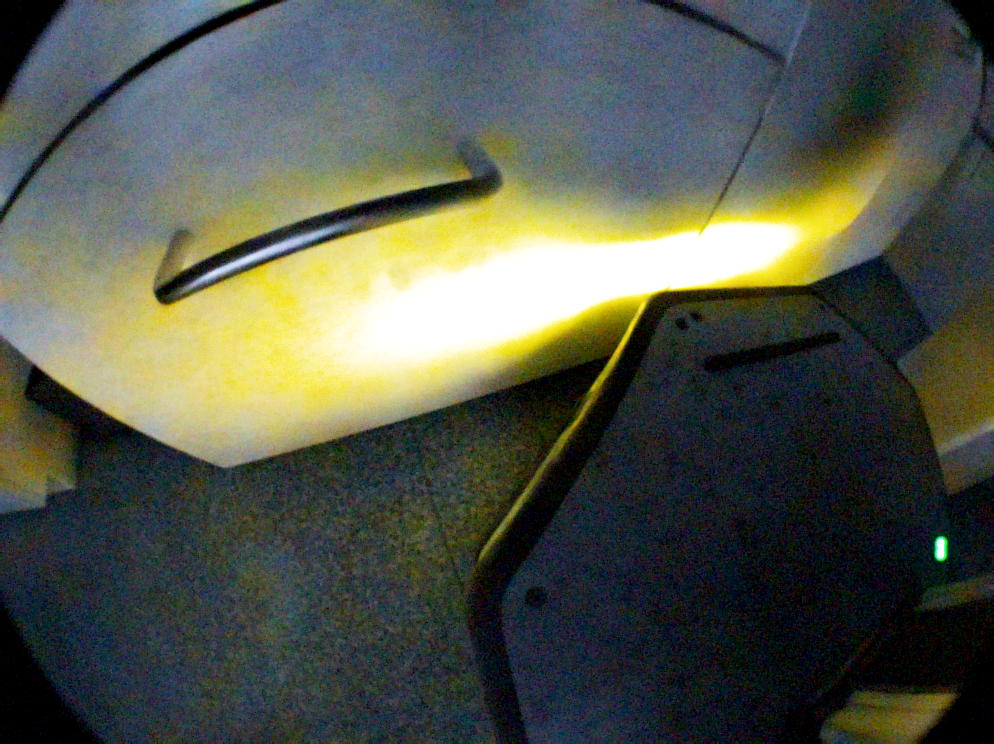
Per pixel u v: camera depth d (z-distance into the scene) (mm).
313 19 52
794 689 69
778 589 105
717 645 94
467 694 241
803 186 203
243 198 91
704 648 94
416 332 207
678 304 194
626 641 100
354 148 97
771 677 78
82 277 62
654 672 90
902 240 704
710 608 105
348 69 72
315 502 345
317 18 53
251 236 105
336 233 86
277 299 138
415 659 260
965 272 402
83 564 170
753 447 146
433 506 359
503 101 101
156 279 70
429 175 119
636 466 141
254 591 270
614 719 79
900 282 794
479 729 214
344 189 109
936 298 609
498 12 70
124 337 99
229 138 70
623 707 82
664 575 115
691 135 136
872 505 122
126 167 51
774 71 100
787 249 307
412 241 145
